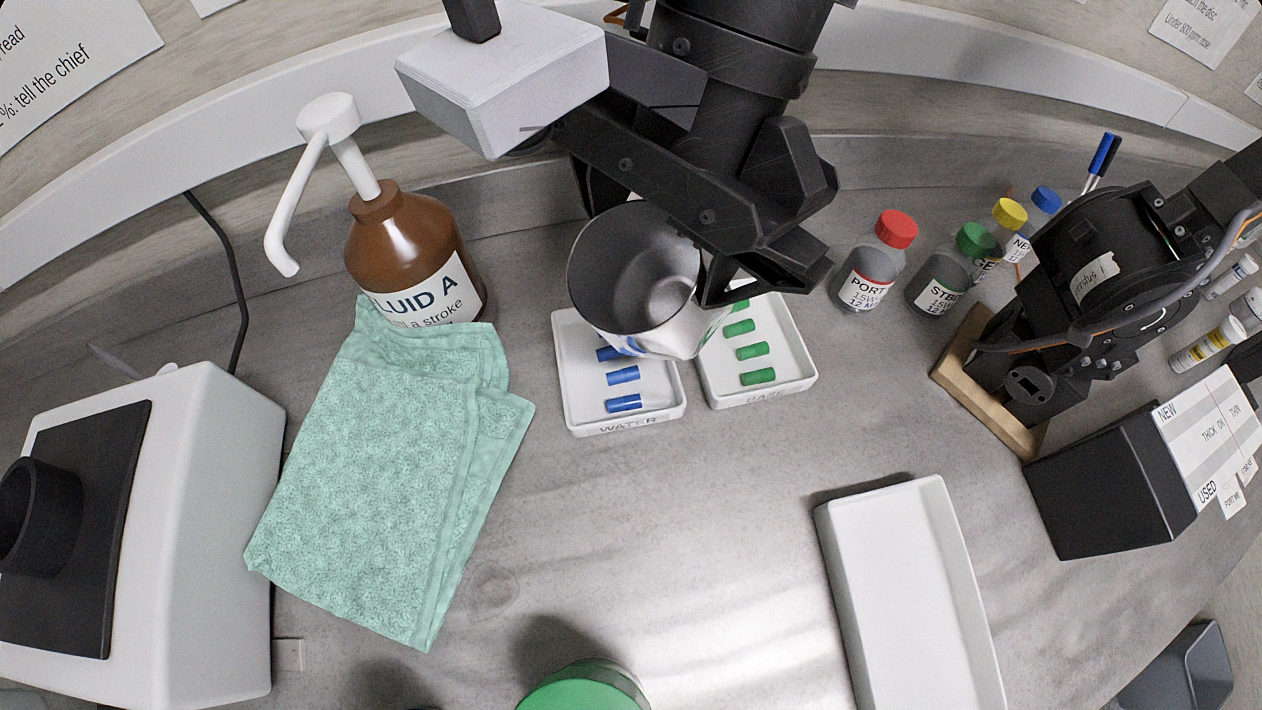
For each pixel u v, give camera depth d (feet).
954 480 0.953
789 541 0.905
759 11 0.334
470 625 0.822
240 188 0.971
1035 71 0.972
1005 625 0.767
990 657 0.671
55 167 0.629
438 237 0.847
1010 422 0.971
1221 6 0.643
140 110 0.658
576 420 1.046
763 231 0.426
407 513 0.894
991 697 0.648
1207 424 0.634
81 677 0.406
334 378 1.039
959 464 0.973
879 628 0.790
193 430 0.692
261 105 0.725
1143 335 0.595
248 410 0.875
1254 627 1.552
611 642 0.810
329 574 0.808
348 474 0.935
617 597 0.856
